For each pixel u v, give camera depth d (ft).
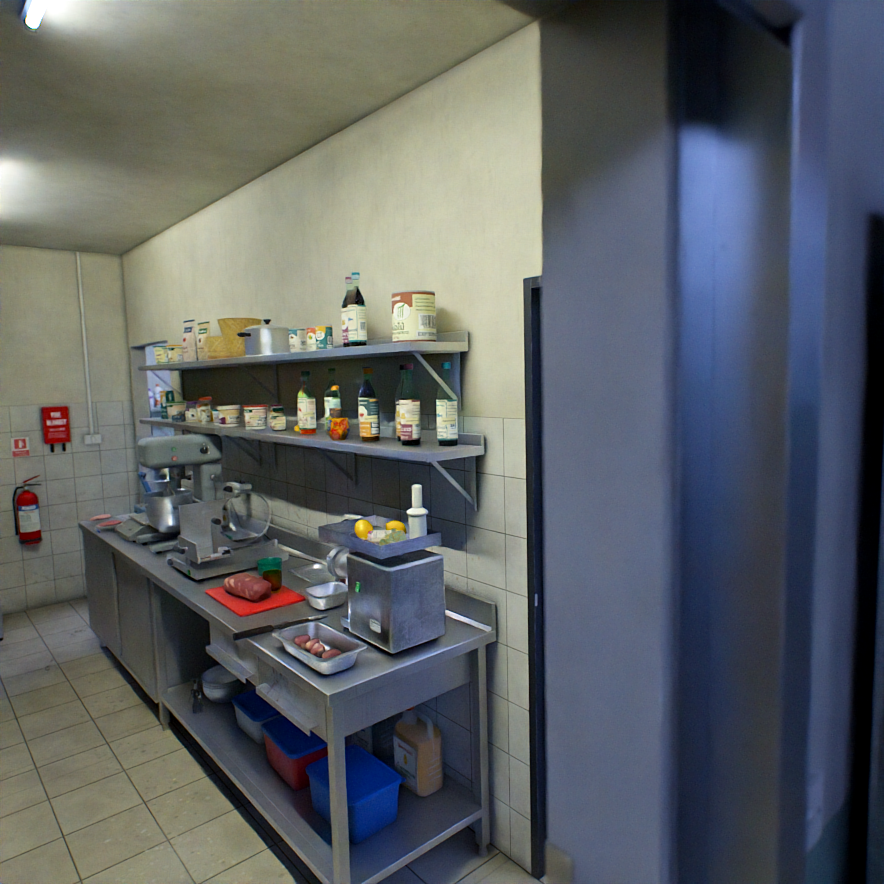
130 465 18.134
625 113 1.642
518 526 7.179
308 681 6.391
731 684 1.776
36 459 16.666
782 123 1.559
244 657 7.813
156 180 11.185
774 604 1.669
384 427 8.821
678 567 1.690
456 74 7.323
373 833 7.261
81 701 11.856
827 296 2.273
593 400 1.790
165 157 10.049
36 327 16.498
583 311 1.790
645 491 1.690
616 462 1.750
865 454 2.623
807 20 1.395
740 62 1.621
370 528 7.434
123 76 7.353
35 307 16.459
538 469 6.981
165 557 11.013
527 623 7.199
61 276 16.789
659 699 1.710
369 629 7.078
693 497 1.714
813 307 1.504
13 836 8.350
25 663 13.529
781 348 1.604
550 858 2.054
